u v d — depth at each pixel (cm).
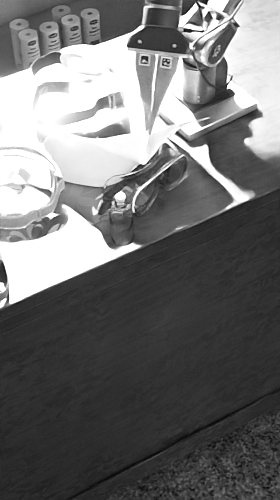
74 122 174.4
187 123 167.4
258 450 230.5
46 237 156.3
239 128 174.4
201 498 222.1
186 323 183.0
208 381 203.3
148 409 197.8
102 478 207.7
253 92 181.7
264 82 183.8
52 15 316.8
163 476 226.3
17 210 160.8
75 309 161.4
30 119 177.4
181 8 327.9
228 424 220.8
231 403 216.1
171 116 174.4
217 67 173.4
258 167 167.0
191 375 197.7
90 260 152.7
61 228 157.6
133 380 186.9
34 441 182.8
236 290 184.5
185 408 206.1
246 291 186.7
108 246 154.8
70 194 163.2
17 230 157.5
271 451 230.2
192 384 200.5
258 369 211.8
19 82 185.5
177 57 153.7
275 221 175.5
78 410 183.6
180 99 177.0
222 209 160.0
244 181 164.6
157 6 151.5
